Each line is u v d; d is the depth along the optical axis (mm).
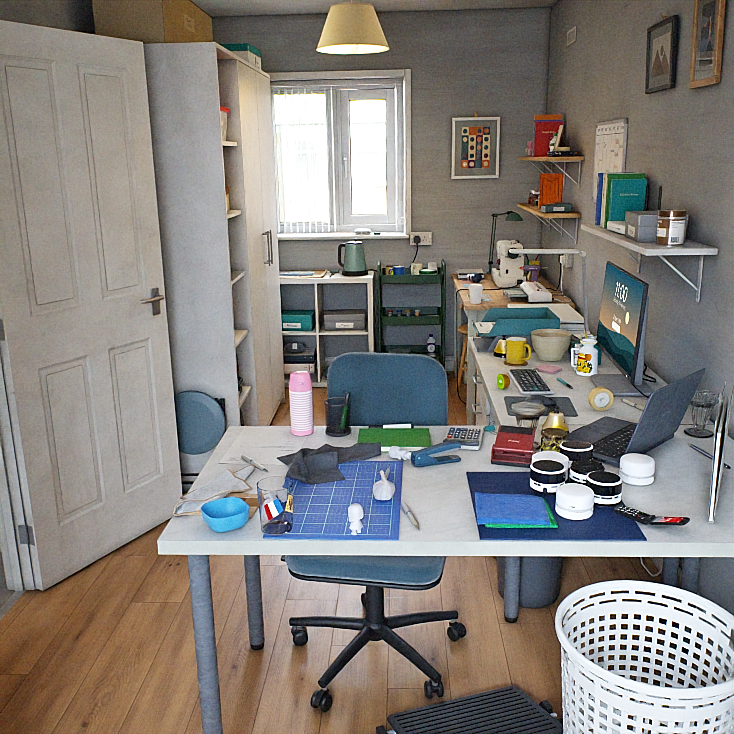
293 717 2221
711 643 2430
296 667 2438
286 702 2282
